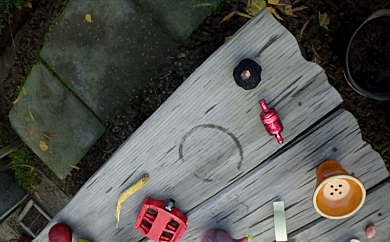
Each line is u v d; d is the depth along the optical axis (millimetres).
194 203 542
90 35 1302
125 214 617
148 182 554
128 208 605
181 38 1183
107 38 1285
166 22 1169
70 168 1759
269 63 385
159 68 1279
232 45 391
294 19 1004
